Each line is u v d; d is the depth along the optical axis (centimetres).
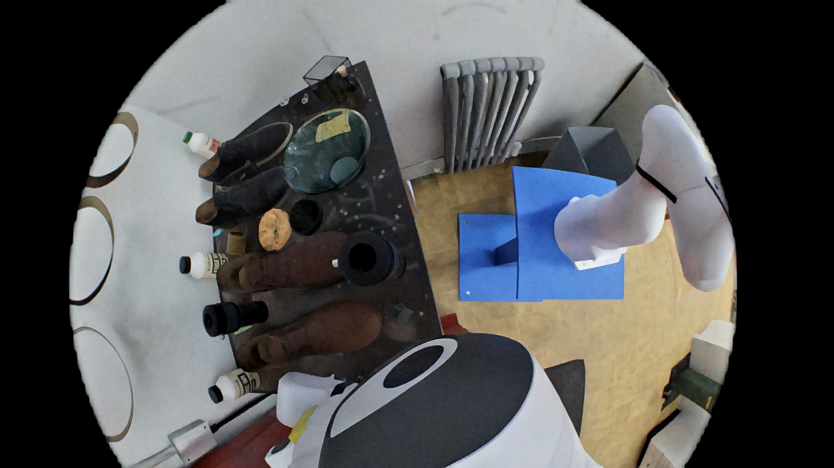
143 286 23.9
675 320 79.0
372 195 34.1
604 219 25.7
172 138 27.9
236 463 24.4
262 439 33.3
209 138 34.1
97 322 10.6
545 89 50.7
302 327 31.6
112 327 14.6
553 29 21.6
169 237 31.4
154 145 22.6
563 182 40.6
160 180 27.3
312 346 31.0
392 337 34.4
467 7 21.4
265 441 32.6
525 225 43.4
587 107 56.1
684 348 74.1
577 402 100.1
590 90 44.4
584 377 99.4
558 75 41.7
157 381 22.5
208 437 26.5
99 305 11.8
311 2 15.2
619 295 38.5
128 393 14.3
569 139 56.0
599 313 97.1
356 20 24.1
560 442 5.1
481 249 109.5
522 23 23.3
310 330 31.5
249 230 40.2
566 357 102.5
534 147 94.9
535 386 5.7
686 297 74.4
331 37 27.5
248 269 29.3
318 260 32.1
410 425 5.5
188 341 33.0
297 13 17.1
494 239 107.8
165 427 19.8
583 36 18.5
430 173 112.4
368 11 22.0
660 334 83.7
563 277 42.0
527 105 47.7
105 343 11.9
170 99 18.8
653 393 83.5
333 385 23.6
